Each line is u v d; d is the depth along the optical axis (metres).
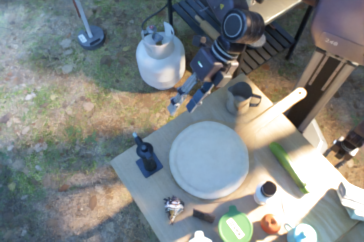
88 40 2.401
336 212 1.049
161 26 2.496
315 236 0.932
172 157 1.115
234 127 1.175
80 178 2.002
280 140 1.159
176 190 1.094
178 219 1.054
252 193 1.082
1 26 2.545
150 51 1.983
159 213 1.063
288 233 0.989
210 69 0.719
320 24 0.908
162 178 1.113
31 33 2.503
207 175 1.099
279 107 1.198
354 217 0.976
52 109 2.216
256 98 1.234
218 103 1.230
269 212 1.055
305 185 1.058
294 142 1.155
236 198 1.077
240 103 1.123
